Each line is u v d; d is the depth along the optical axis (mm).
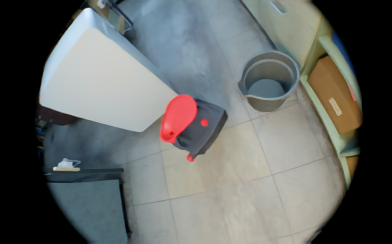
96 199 1004
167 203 1125
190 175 1114
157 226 1105
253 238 849
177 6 1716
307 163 850
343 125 674
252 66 904
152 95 1083
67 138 1929
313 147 858
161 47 1606
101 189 1077
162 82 1039
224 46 1294
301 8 543
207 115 1025
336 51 520
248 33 1237
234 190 973
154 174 1233
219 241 917
